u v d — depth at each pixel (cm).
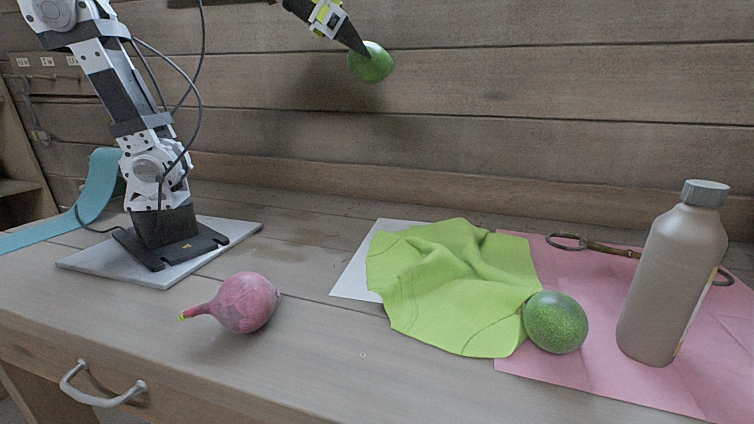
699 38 55.8
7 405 124.7
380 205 80.9
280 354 36.3
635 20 57.5
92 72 45.7
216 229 64.7
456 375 33.8
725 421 29.0
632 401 30.9
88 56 44.9
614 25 58.6
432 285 47.7
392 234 57.0
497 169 74.4
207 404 42.4
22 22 103.0
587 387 32.3
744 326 40.6
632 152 65.0
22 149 123.5
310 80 80.4
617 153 65.9
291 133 87.6
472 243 51.9
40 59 103.9
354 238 63.6
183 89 93.2
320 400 31.0
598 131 65.5
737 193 62.2
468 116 73.0
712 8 53.9
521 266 53.4
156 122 51.6
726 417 29.4
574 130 66.8
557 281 49.8
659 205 65.0
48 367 55.0
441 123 74.5
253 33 80.4
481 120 71.6
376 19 70.6
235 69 85.6
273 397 31.3
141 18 88.8
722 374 33.8
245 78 85.7
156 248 55.0
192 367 34.5
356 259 55.8
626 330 35.4
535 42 63.3
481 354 36.0
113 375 48.0
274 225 69.2
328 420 29.4
